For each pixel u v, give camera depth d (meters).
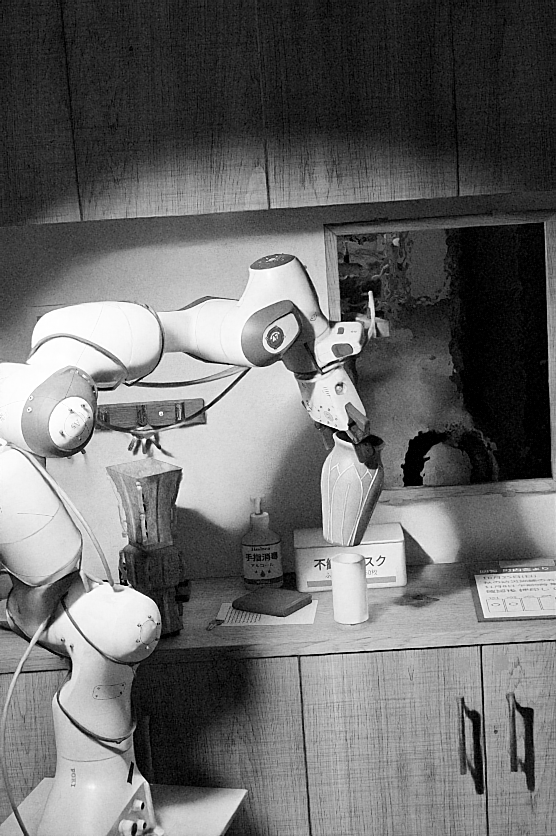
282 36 2.333
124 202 2.388
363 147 2.367
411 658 2.478
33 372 1.876
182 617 2.626
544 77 2.343
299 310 2.160
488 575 2.730
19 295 2.755
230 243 2.732
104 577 2.866
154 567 2.481
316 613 2.599
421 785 2.524
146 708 2.500
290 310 2.131
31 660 2.478
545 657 2.476
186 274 2.745
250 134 2.365
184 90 2.351
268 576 2.740
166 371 2.782
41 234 2.732
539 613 2.507
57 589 2.018
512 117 2.356
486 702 2.493
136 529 2.492
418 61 2.339
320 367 2.222
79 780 2.035
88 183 2.382
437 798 2.529
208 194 2.384
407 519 2.837
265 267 2.150
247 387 2.787
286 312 2.124
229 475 2.822
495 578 2.710
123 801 2.035
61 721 2.036
